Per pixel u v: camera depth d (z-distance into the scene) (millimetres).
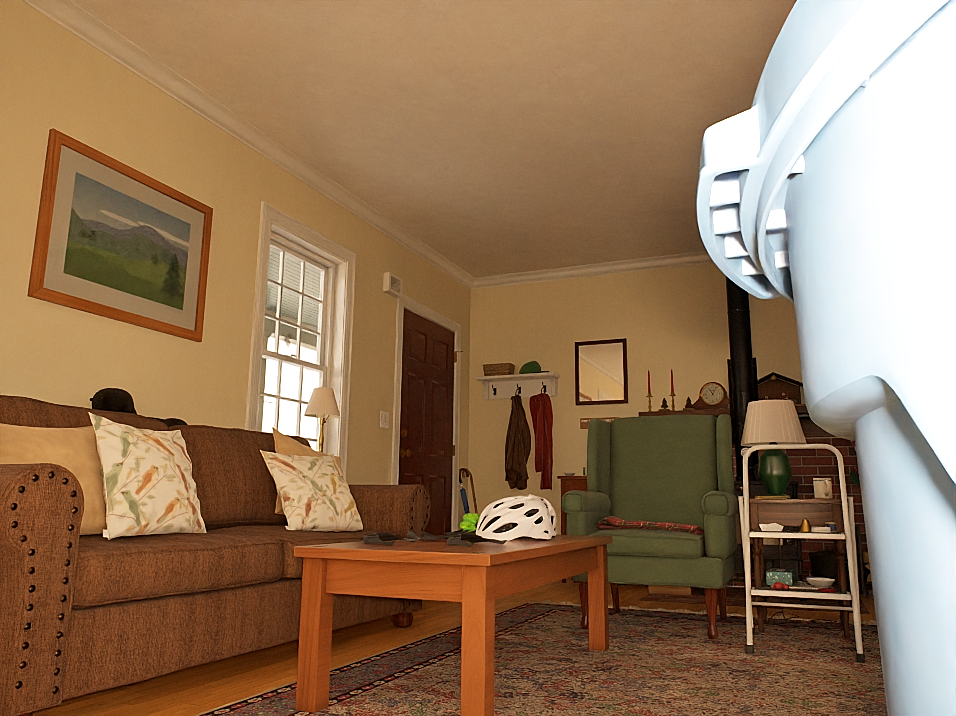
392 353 5511
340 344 4915
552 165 4559
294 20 3210
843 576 3421
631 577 3464
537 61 3488
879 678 2594
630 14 3145
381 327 5390
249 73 3612
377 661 2784
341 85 3708
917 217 161
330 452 4793
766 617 3846
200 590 2352
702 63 3488
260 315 4155
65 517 1930
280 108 3932
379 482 5220
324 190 4794
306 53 3446
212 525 3119
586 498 3666
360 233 5212
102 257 3218
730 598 4847
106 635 2031
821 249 214
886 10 154
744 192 247
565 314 6514
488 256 6256
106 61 3327
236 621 2484
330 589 2173
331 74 3613
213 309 3839
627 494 4136
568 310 6510
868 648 3144
